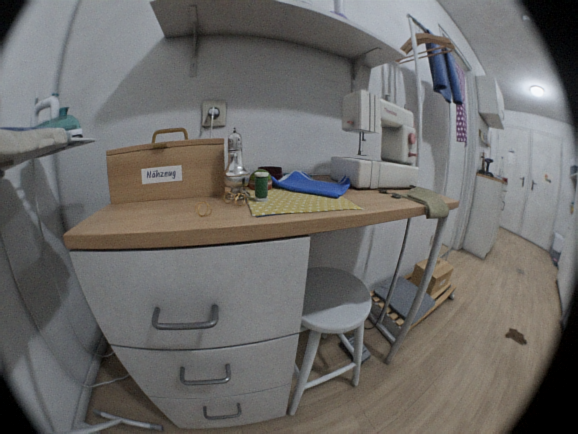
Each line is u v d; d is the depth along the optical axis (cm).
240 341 29.6
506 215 190.2
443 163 103.6
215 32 49.0
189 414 33.7
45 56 18.6
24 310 16.1
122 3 32.9
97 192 51.5
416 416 35.2
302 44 59.2
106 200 53.5
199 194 37.2
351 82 69.2
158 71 48.7
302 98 65.8
